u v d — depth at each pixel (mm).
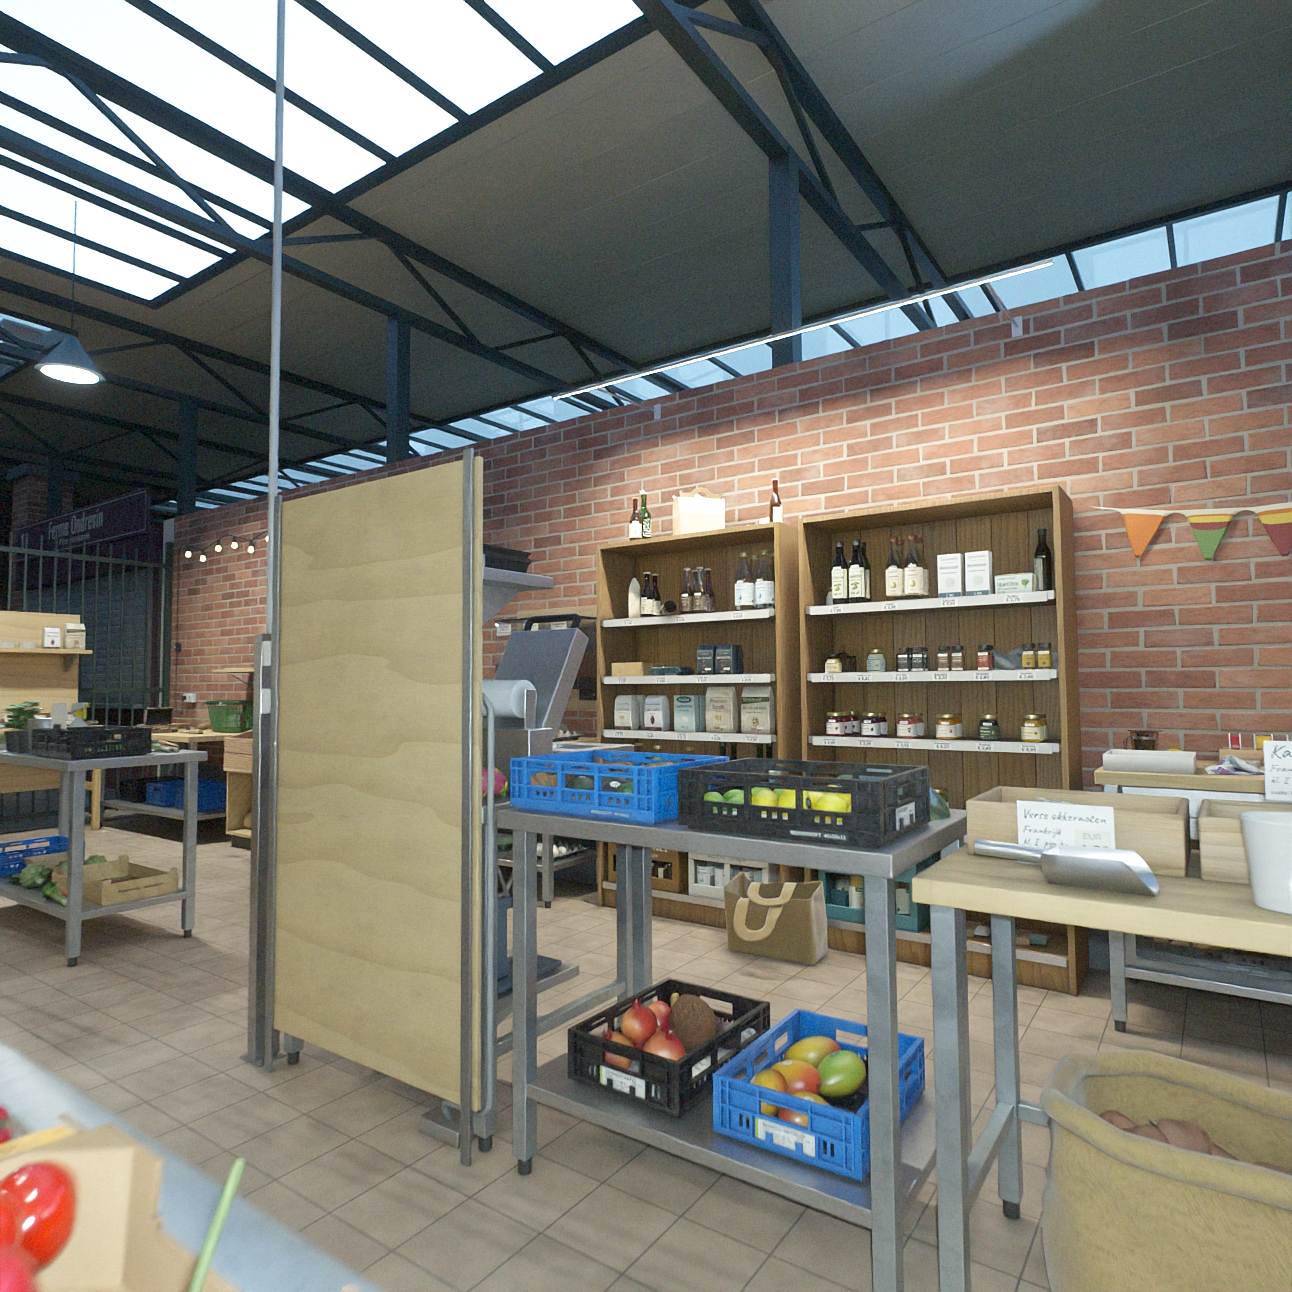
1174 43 4106
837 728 3390
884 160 5007
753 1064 1733
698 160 4998
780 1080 1629
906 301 3010
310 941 2244
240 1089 2220
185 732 6059
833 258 6156
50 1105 781
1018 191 5333
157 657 7212
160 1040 2533
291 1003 2283
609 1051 1767
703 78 3530
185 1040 2531
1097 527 3150
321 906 2222
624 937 2383
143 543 7575
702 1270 1521
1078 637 3172
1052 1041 2480
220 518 6893
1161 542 3027
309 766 2279
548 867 4005
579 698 4551
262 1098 2170
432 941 1964
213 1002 2836
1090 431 3175
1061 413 3235
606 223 5668
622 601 4257
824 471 3798
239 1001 2844
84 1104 783
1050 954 2909
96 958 3309
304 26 3976
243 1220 610
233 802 5651
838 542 3427
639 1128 1647
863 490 3690
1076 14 3923
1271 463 2849
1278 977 2420
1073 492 3199
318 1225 1656
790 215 4009
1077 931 2895
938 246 5998
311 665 2292
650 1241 1601
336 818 2199
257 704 2434
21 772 6330
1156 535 3037
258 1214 617
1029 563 3281
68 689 6608
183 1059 2402
